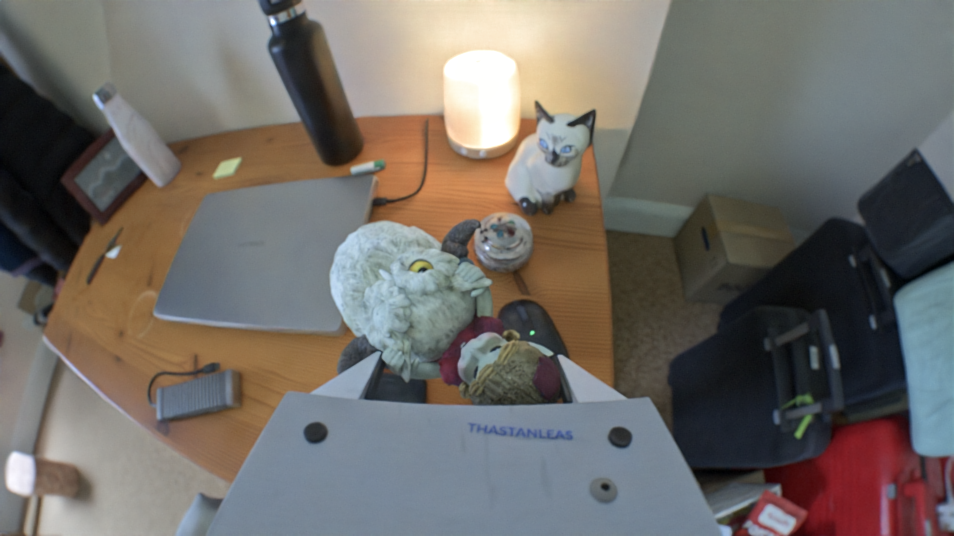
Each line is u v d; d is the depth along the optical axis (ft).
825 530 0.983
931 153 1.342
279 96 1.669
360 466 0.205
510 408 0.268
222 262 1.174
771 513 1.128
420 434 0.238
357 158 1.511
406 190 1.375
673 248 3.983
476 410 0.265
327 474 0.195
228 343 1.053
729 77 2.099
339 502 0.176
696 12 1.731
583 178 1.362
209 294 1.097
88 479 2.332
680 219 3.755
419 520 0.171
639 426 0.240
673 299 3.621
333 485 0.187
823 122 2.027
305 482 0.185
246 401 0.941
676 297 3.630
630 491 0.185
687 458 2.262
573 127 0.906
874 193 1.182
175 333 1.077
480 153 1.392
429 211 1.307
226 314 1.049
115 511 2.191
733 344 1.988
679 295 3.640
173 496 2.516
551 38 1.265
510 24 1.236
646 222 3.929
